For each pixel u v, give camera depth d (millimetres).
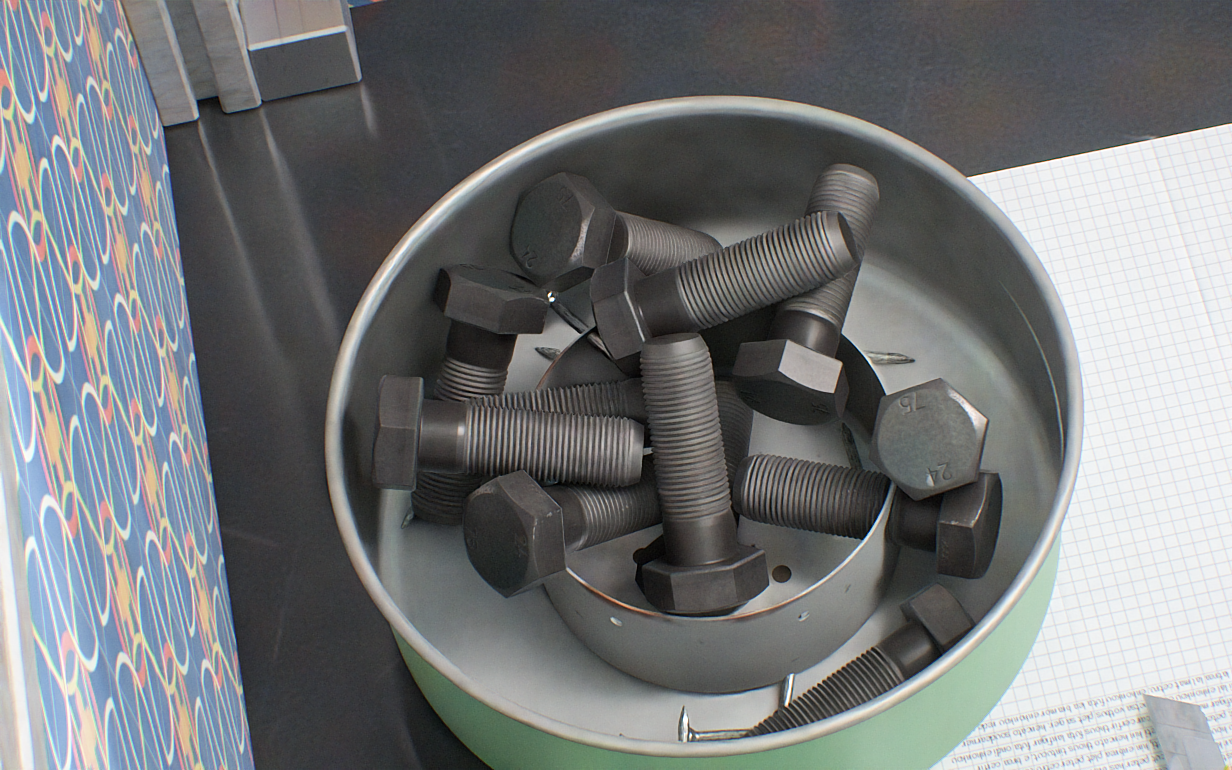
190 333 1307
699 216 1291
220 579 1234
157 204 1282
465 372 1227
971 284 1249
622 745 1111
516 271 1281
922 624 1182
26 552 816
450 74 1362
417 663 1181
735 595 1155
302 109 1360
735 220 1293
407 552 1253
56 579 854
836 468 1203
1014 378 1260
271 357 1302
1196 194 1304
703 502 1157
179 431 1200
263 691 1231
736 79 1349
